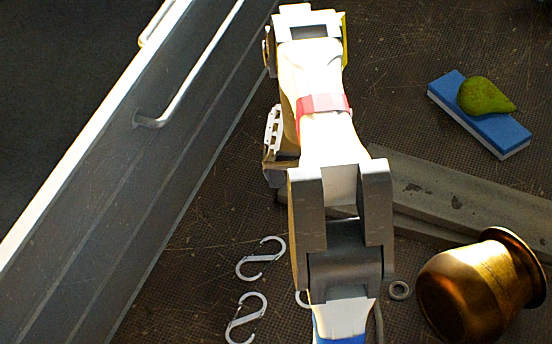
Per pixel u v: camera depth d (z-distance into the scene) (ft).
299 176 2.667
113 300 4.064
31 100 7.605
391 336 4.096
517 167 4.700
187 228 4.501
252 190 4.644
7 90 7.686
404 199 4.403
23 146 7.282
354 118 4.943
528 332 4.094
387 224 2.715
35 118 7.474
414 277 4.291
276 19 3.182
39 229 3.248
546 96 5.015
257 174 4.710
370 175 2.667
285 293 4.251
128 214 3.953
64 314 3.634
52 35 8.110
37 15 8.286
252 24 4.781
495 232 4.044
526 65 5.172
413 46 5.292
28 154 7.228
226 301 4.231
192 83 3.851
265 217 4.533
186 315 4.189
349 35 5.363
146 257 4.293
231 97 4.792
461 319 3.795
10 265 3.130
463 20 5.424
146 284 4.300
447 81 4.986
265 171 3.686
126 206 3.909
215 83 4.509
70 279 3.596
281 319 4.164
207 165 4.737
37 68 7.847
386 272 2.778
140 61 3.740
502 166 4.707
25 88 7.696
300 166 2.733
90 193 3.550
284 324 4.147
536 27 5.371
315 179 2.660
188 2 3.968
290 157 3.654
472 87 4.703
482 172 4.685
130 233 4.058
